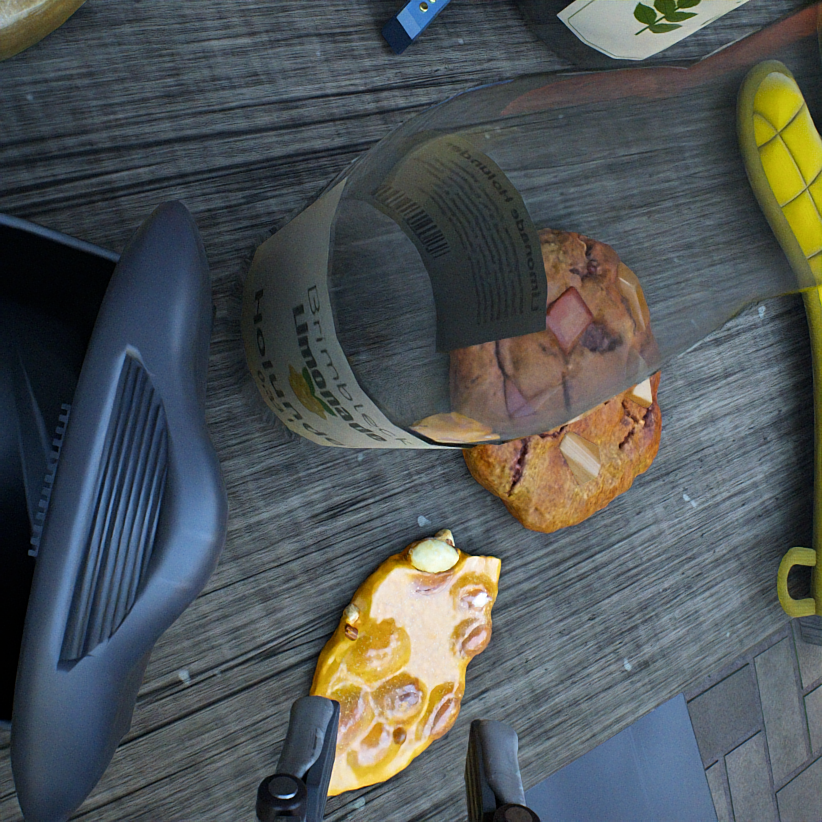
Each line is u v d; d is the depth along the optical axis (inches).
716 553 14.30
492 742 9.16
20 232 7.60
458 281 10.20
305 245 7.68
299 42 11.47
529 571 12.51
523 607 12.41
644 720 15.10
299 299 7.70
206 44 10.84
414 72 12.28
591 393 5.78
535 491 11.82
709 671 14.09
